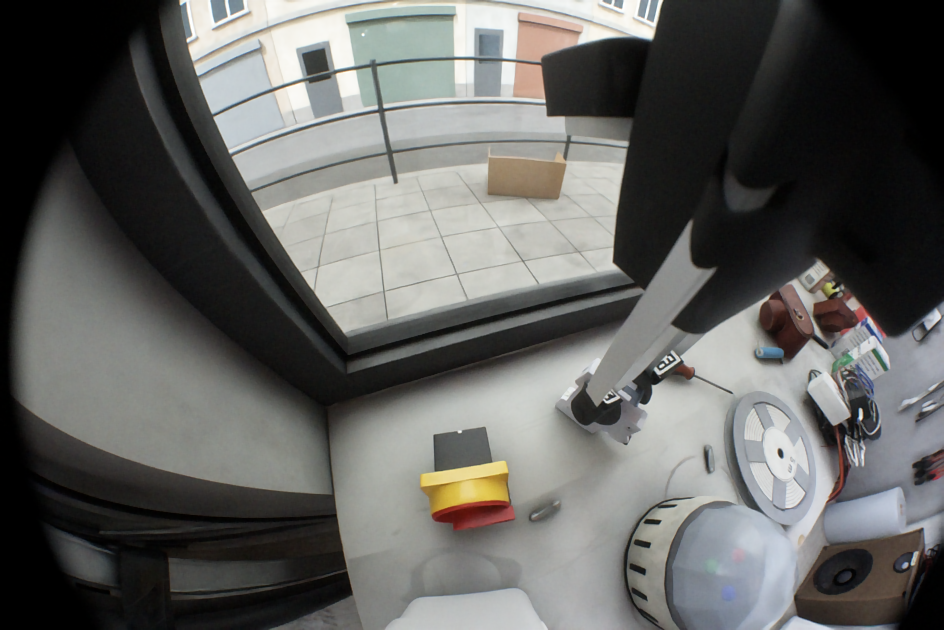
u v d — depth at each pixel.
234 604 0.114
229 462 0.102
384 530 0.186
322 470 0.197
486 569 0.175
